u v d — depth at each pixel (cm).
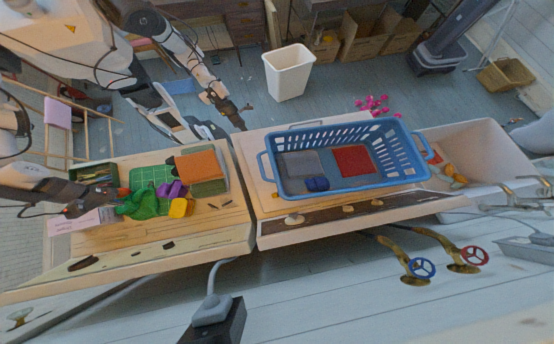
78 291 90.8
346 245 75.0
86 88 197.4
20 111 50.5
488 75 193.4
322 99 195.7
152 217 69.0
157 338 37.7
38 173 42.5
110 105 191.7
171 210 62.8
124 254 60.3
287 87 172.5
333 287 43.9
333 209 66.5
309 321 33.6
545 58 176.8
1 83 49.0
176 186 67.8
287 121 187.2
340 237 89.9
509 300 29.1
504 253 42.6
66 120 138.0
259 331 33.6
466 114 190.0
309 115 189.5
